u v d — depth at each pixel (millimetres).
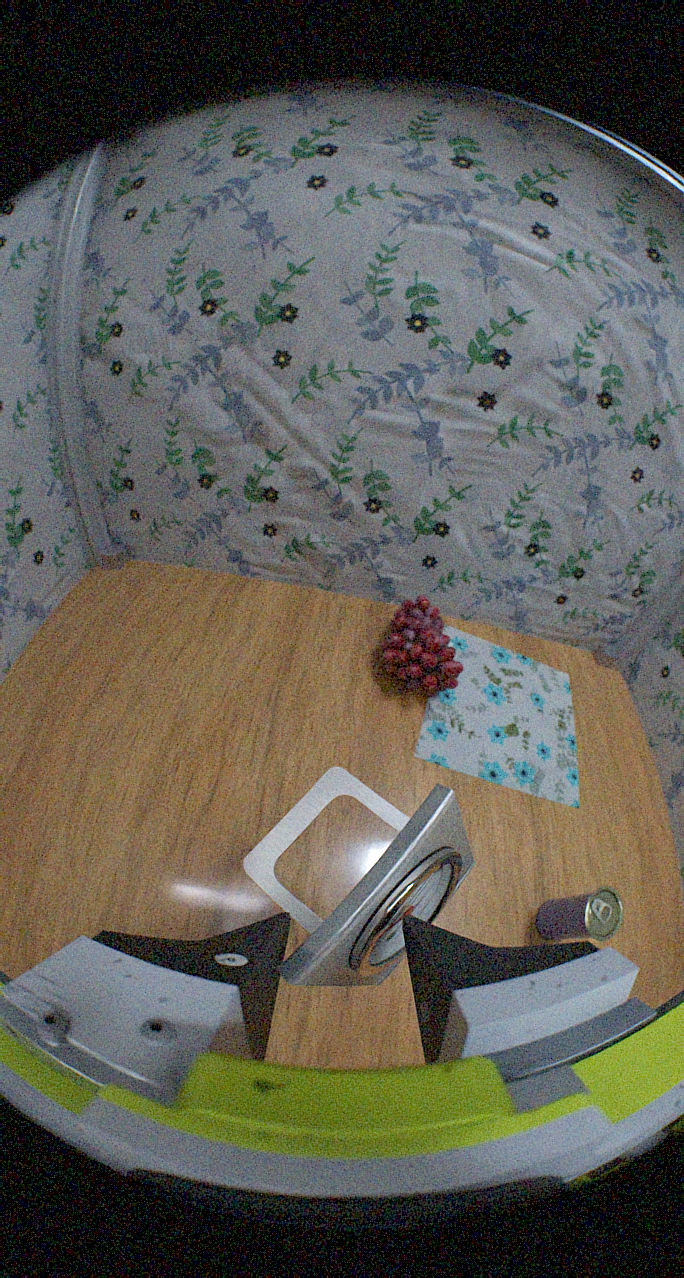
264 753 378
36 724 316
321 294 245
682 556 424
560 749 455
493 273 202
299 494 454
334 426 377
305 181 114
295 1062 158
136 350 275
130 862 259
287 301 251
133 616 468
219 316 258
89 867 239
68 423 309
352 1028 195
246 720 401
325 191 129
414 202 139
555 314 223
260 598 544
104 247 127
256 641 484
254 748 380
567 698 528
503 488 415
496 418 344
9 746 282
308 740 401
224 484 444
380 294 243
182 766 344
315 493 452
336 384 334
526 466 385
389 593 579
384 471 420
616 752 469
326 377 328
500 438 363
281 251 197
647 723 508
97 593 483
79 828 261
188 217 132
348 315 266
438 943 67
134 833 280
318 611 549
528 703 503
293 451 405
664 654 493
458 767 411
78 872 230
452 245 182
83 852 246
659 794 422
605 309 194
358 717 435
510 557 498
